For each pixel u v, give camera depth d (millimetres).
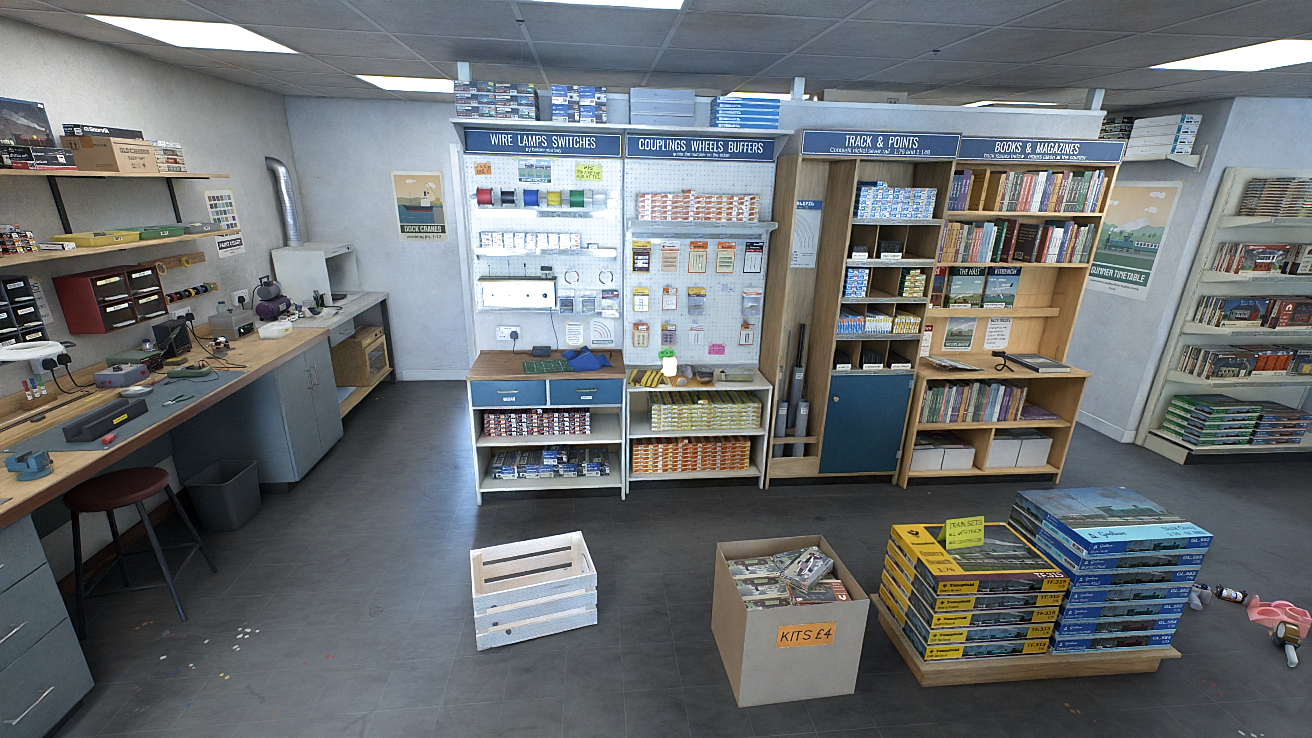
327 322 3971
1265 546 3180
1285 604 2620
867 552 3025
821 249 3487
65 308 2641
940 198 3184
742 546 2365
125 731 1986
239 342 3456
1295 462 4185
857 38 2364
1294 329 3885
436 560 2881
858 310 3419
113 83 2951
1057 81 3233
